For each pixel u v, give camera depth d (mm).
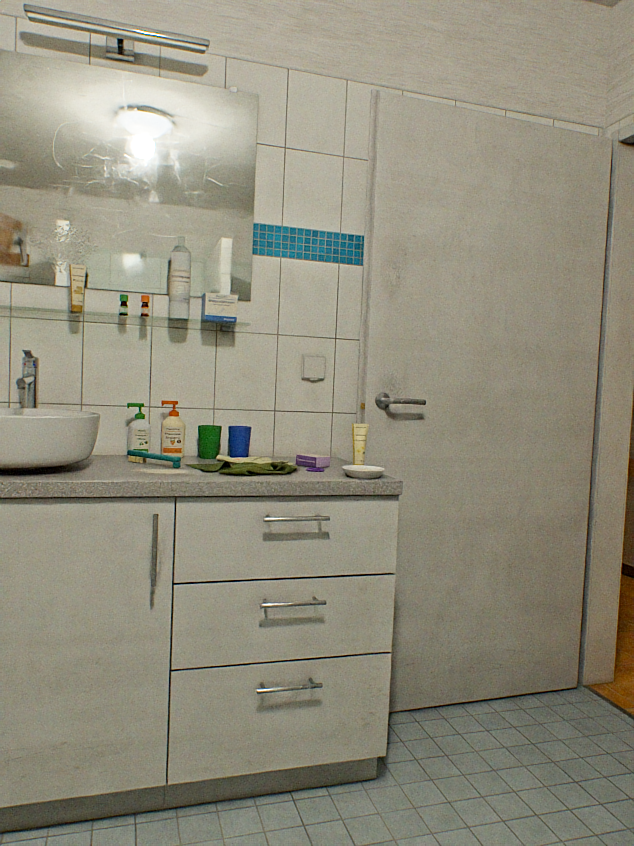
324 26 2092
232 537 1575
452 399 2159
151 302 1988
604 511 2416
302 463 1906
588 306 2313
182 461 1885
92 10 1892
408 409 2109
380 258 2044
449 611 2207
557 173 2236
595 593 2427
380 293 2052
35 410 1797
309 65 2086
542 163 2214
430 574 2174
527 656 2323
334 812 1648
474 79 2255
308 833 1566
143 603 1523
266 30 2040
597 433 2396
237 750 1612
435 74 2212
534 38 2313
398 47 2168
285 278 2104
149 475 1577
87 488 1456
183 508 1536
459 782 1798
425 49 2196
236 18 2011
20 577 1442
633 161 2357
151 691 1541
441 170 2093
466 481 2196
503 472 2241
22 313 1886
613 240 2353
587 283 2305
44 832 1531
